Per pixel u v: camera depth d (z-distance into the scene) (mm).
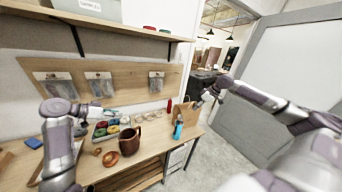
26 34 449
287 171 154
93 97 703
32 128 640
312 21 846
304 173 146
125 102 844
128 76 745
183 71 995
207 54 6397
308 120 268
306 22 876
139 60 740
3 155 495
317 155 184
